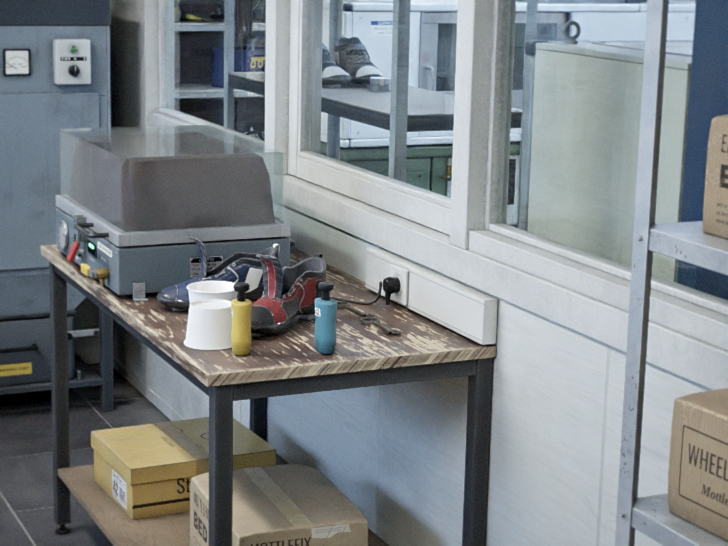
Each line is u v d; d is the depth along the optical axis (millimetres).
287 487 3772
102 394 5659
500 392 3399
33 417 5582
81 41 5318
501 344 3381
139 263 3732
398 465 3895
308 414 4411
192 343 3318
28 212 5391
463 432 3568
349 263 4083
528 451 3306
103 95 5435
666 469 2857
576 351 3108
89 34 5370
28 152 5350
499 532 3446
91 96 5402
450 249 3536
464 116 3435
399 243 3773
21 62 5278
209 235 3792
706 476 2114
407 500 3861
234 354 3277
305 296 3524
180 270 3779
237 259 3711
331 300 3278
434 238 3609
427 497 3759
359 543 3585
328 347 3281
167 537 3973
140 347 5885
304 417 4439
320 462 4354
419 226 3751
